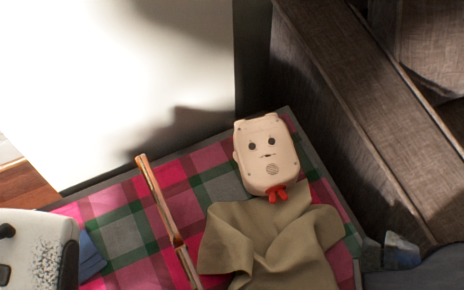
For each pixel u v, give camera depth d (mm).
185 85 835
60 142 815
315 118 1118
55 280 233
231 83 893
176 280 839
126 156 947
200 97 887
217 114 965
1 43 593
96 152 888
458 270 725
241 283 767
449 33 966
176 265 850
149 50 721
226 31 762
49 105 726
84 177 944
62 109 746
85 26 629
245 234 842
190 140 1005
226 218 880
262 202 895
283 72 1202
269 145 873
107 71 719
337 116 996
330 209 871
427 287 730
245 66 1342
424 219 856
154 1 645
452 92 1075
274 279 822
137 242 869
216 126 1004
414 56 994
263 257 852
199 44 759
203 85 859
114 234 875
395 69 1000
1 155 1603
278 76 1248
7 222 244
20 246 239
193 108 907
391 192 905
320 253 795
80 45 652
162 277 841
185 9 682
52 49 637
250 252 786
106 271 847
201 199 903
